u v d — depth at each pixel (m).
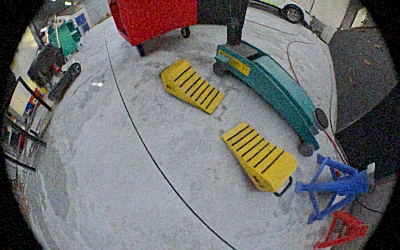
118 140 0.369
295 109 0.319
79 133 0.372
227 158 0.353
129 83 0.496
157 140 0.374
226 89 0.473
